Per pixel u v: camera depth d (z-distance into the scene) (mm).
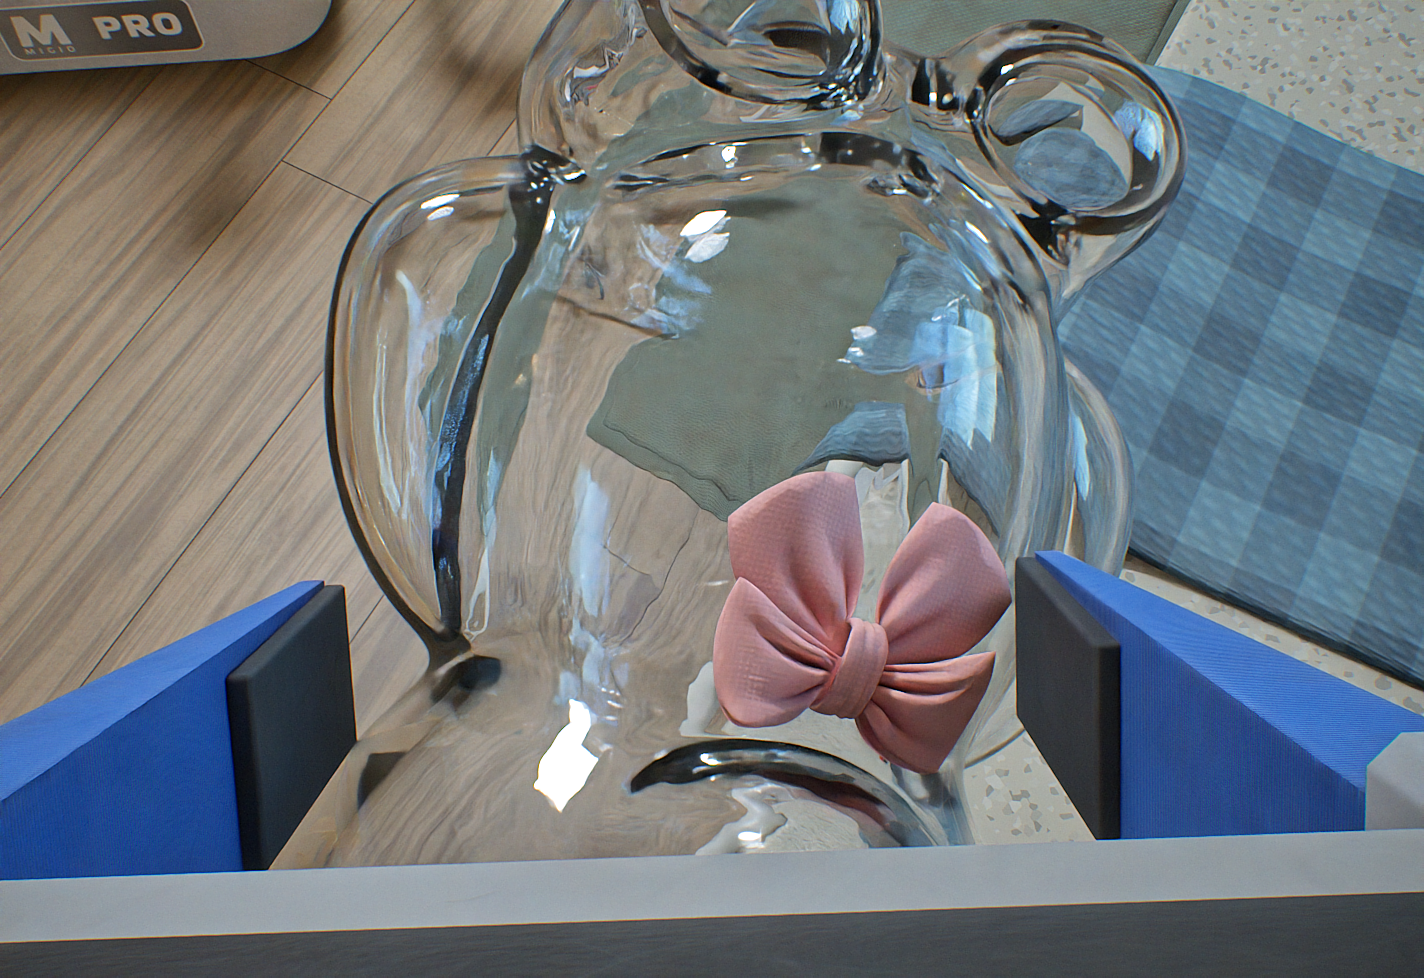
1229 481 407
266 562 1404
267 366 1494
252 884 54
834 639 135
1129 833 119
